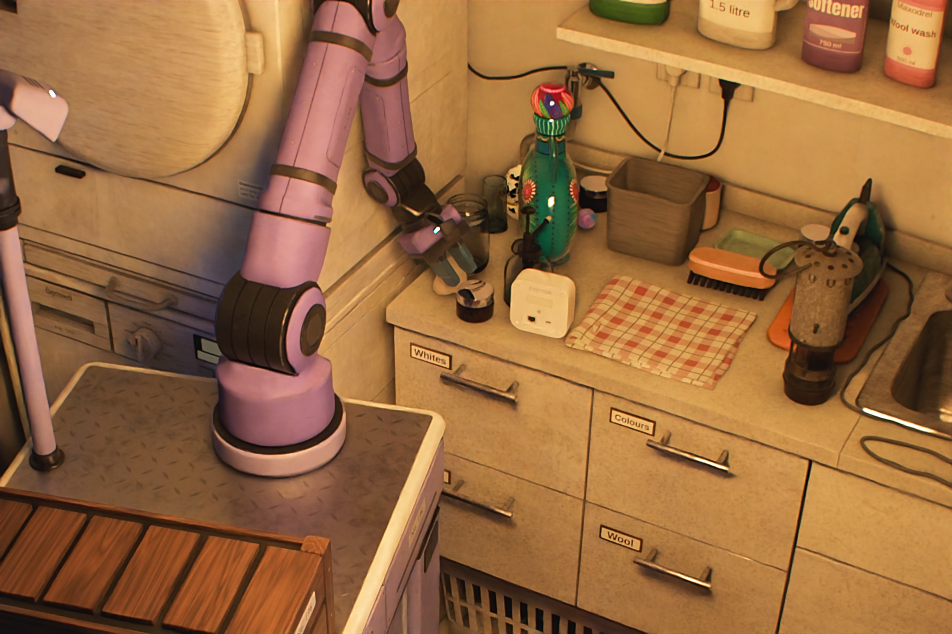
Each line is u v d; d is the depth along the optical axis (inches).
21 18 91.19
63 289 106.89
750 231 109.43
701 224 108.80
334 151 82.47
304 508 85.18
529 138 114.71
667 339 99.10
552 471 104.69
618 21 96.26
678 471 99.07
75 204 101.57
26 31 91.62
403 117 91.90
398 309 102.41
